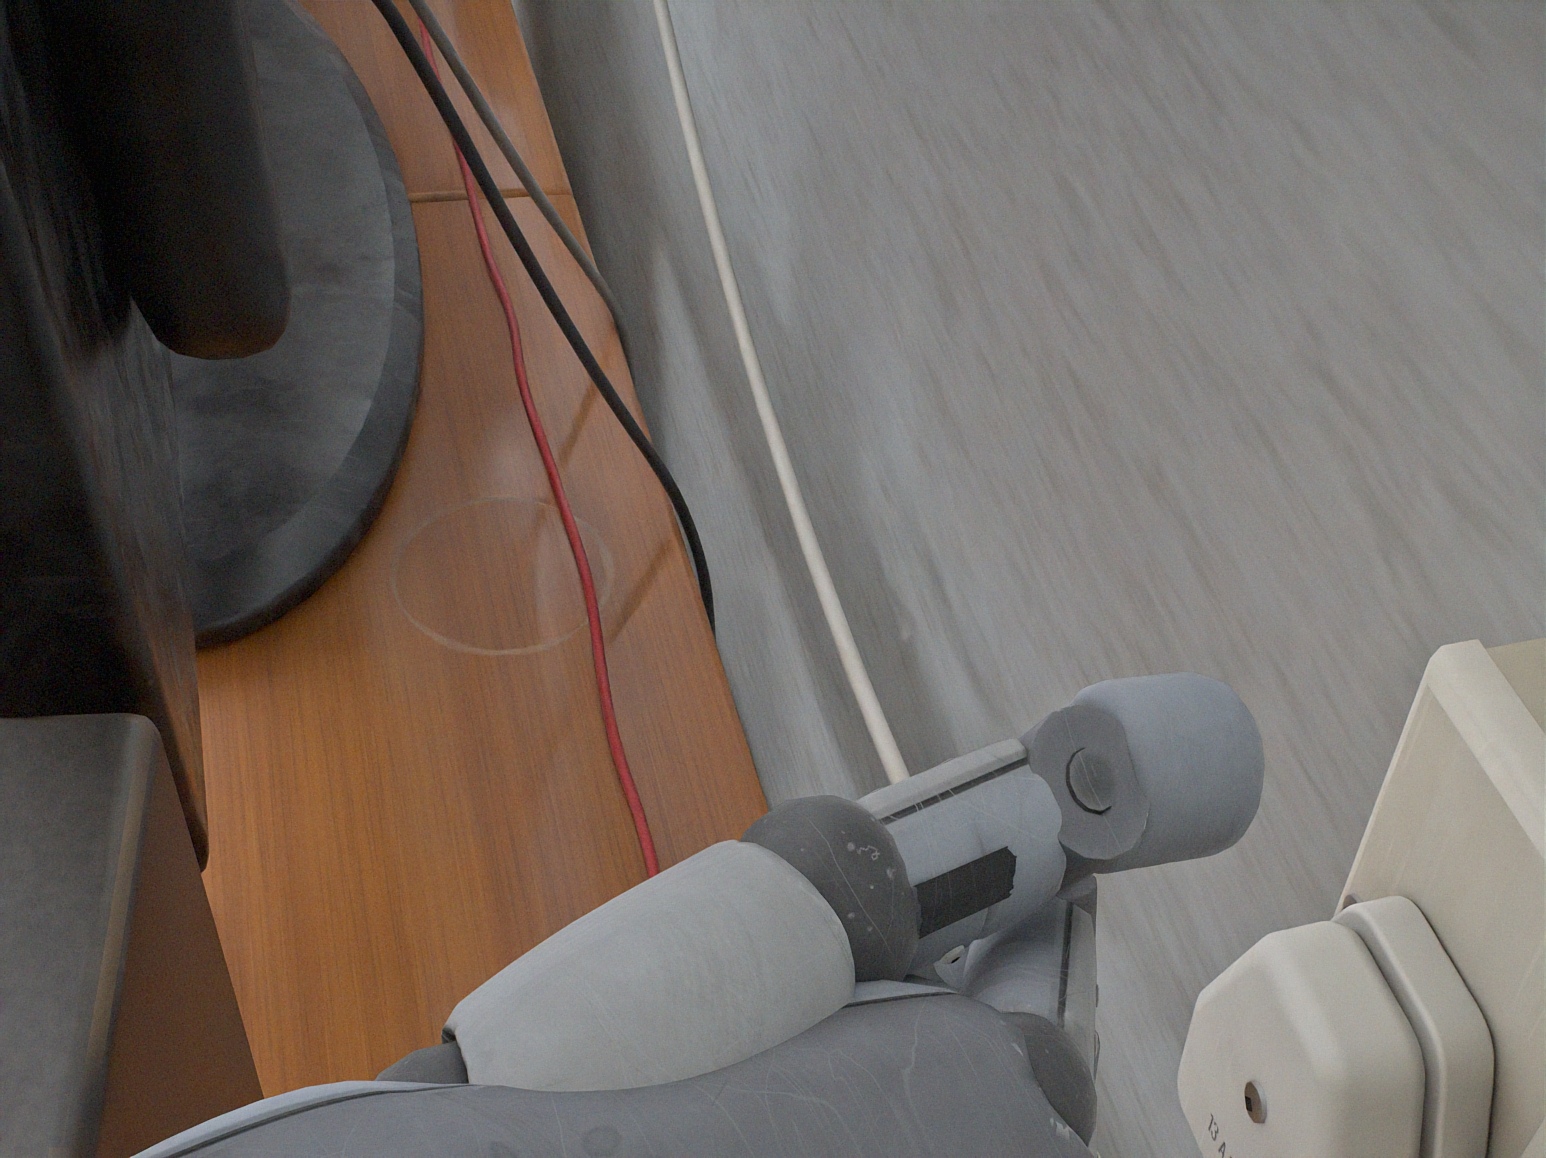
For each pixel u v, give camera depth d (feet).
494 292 2.197
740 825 1.690
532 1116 0.403
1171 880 1.394
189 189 1.295
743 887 0.463
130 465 1.189
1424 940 0.811
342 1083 0.412
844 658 1.736
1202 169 1.181
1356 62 0.996
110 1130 0.880
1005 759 0.528
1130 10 1.252
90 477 1.036
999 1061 0.465
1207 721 0.560
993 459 1.648
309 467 1.868
